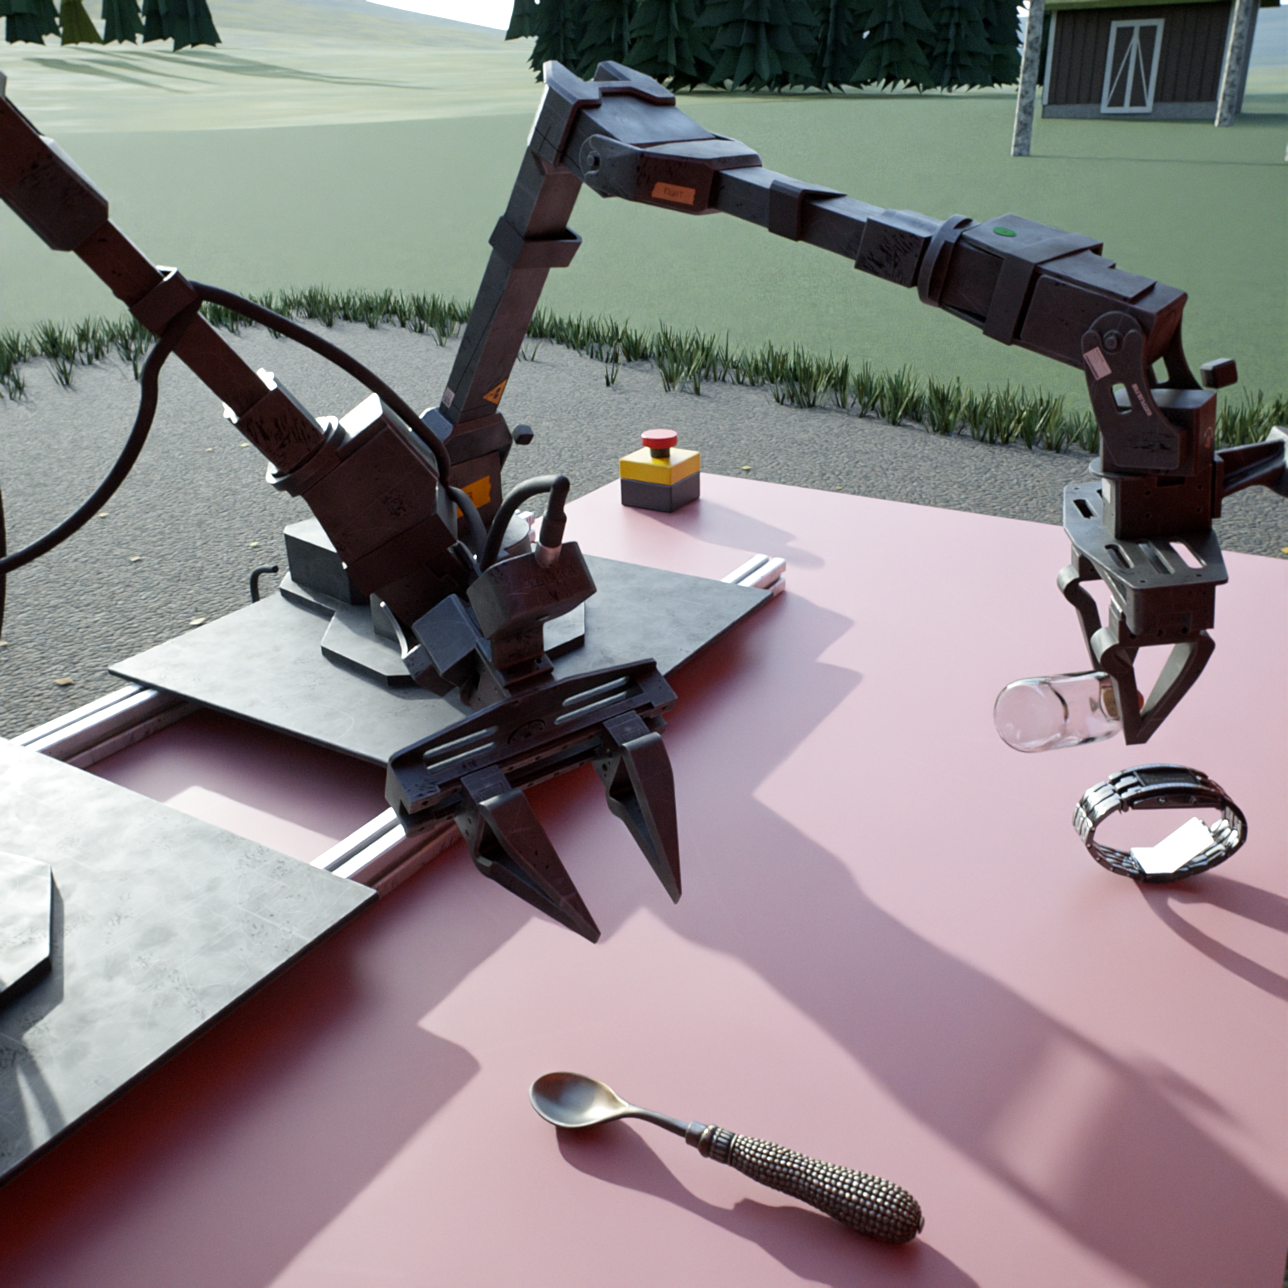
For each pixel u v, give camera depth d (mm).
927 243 597
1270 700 892
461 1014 607
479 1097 556
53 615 3165
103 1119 550
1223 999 603
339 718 826
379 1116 547
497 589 518
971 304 598
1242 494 3835
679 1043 585
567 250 784
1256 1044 574
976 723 871
